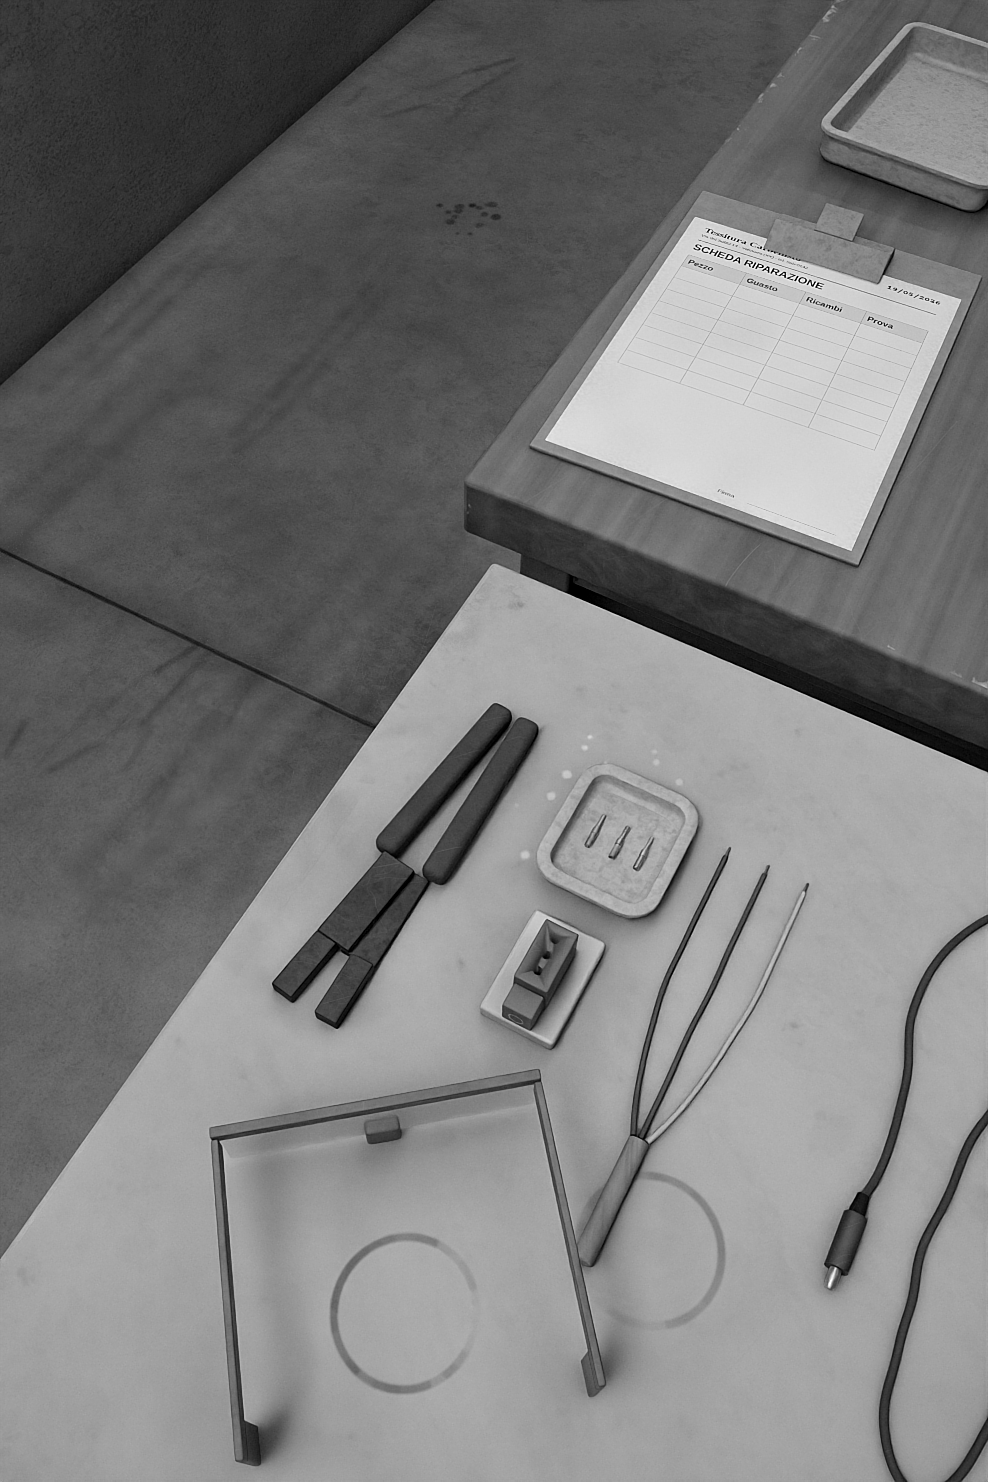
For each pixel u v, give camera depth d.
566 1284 0.539
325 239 2.370
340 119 2.593
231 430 2.086
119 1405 0.510
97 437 2.073
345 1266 0.541
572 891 0.628
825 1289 0.539
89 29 1.975
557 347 2.213
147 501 1.996
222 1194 0.512
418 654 1.840
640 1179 0.564
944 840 0.661
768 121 1.026
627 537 0.773
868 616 0.742
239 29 2.301
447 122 2.593
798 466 0.804
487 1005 0.597
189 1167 0.563
